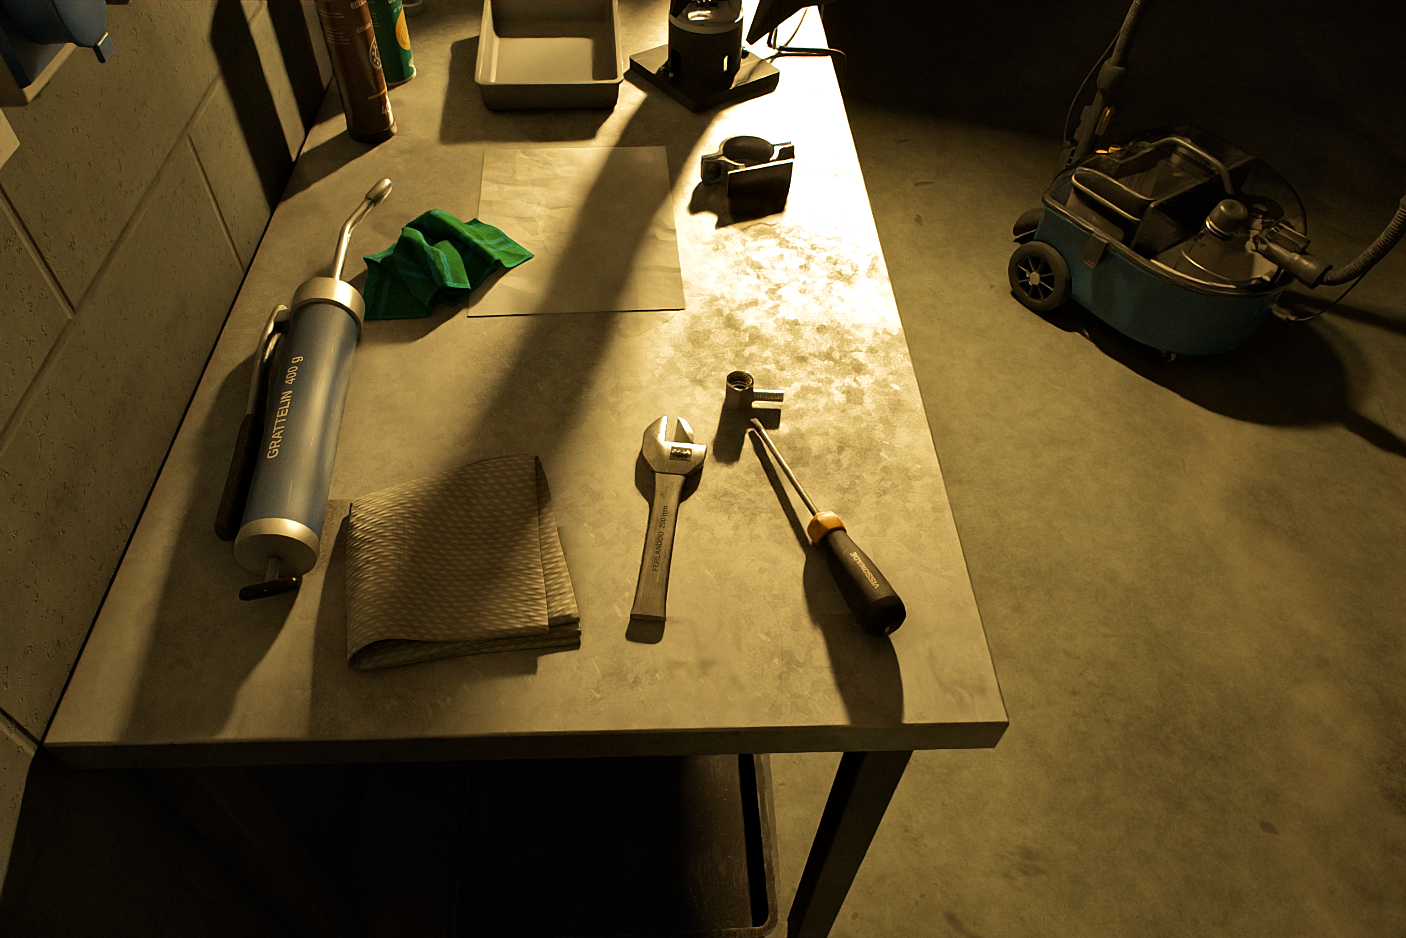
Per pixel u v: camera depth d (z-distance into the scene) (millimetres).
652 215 1036
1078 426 2040
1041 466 1961
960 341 2208
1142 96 2999
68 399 666
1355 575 1806
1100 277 2102
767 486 791
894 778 796
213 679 661
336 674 666
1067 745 1561
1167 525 1870
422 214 963
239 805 815
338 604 703
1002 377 2133
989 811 1485
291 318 848
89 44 577
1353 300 2356
